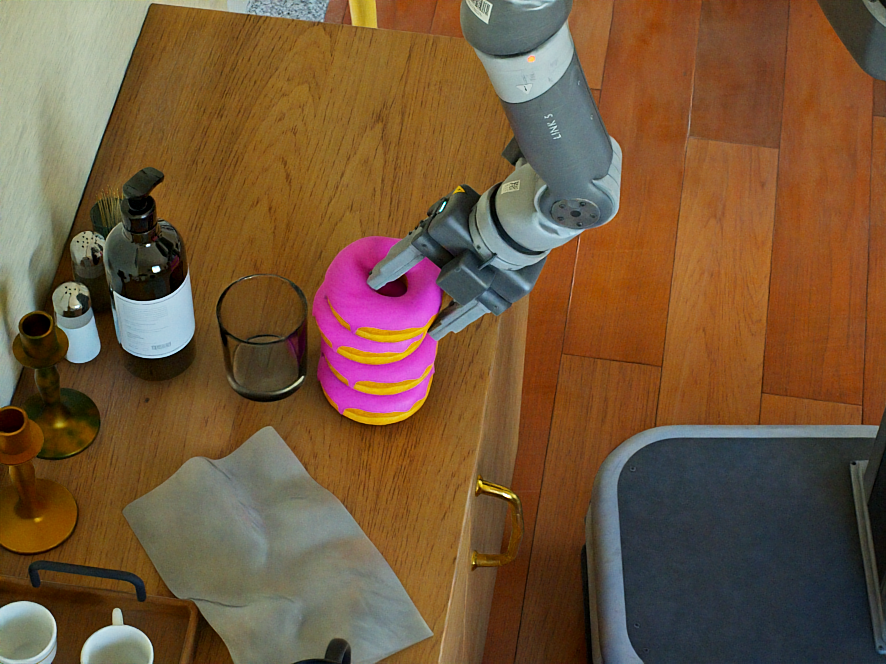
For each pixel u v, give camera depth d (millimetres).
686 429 2614
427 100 2154
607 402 2944
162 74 2170
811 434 2610
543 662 2687
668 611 2449
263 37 2206
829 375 2981
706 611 2449
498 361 2035
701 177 3211
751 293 3072
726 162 3232
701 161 3232
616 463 2578
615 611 2449
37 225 1925
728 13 3437
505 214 1668
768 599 2461
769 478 2567
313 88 2161
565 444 2899
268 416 1905
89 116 2055
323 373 1897
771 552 2501
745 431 2611
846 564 2493
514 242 1684
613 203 1634
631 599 2458
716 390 2961
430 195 2074
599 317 3038
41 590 1762
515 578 2764
